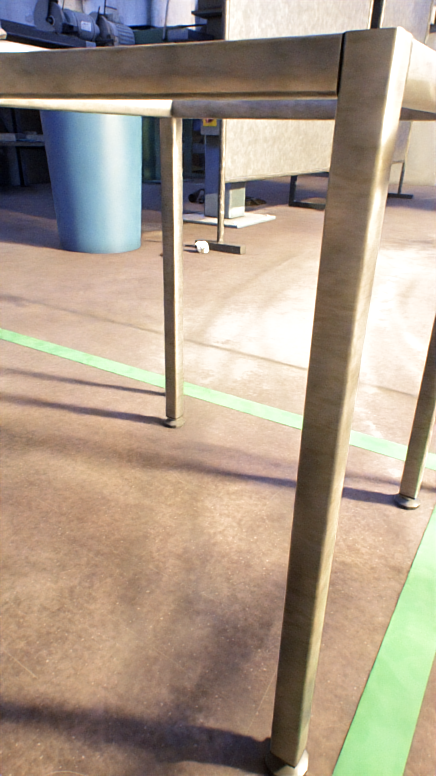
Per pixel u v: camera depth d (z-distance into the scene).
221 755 0.378
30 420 0.796
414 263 1.862
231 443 0.752
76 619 0.477
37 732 0.389
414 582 0.526
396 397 0.899
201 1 2.259
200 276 1.622
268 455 0.726
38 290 1.432
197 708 0.407
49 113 1.709
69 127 1.697
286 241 2.190
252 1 1.787
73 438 0.753
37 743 0.383
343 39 0.195
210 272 1.672
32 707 0.406
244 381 0.941
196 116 0.598
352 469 0.701
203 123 2.408
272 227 2.510
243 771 0.369
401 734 0.394
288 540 0.575
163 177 0.647
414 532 0.593
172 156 0.631
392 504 0.637
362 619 0.485
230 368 0.992
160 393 0.889
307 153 2.432
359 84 0.195
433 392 0.567
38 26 3.566
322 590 0.299
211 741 0.386
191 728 0.394
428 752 0.385
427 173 4.794
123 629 0.468
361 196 0.208
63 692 0.416
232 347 1.090
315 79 0.202
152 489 0.650
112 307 1.314
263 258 1.880
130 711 0.404
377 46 0.188
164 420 0.807
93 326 1.184
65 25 3.523
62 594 0.502
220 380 0.943
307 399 0.253
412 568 0.543
